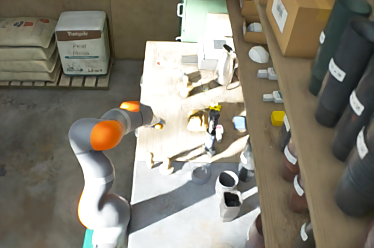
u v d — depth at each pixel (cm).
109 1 346.4
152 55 277.2
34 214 274.2
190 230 185.2
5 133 326.1
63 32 324.2
